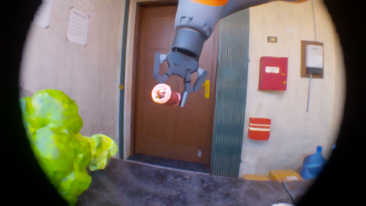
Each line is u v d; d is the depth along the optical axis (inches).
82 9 46.75
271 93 57.63
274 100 57.44
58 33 38.98
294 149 55.94
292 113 56.05
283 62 52.90
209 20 12.55
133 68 73.62
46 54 35.88
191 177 9.08
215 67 65.93
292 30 55.27
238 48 59.78
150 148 76.36
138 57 75.82
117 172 8.97
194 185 8.29
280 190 7.51
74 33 44.87
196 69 13.57
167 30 73.37
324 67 52.91
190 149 72.27
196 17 12.14
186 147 72.64
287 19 55.54
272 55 57.22
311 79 54.24
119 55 70.23
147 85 76.02
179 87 72.79
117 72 70.61
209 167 67.32
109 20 61.99
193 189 7.94
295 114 55.81
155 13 74.31
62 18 39.54
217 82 59.64
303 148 55.14
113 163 9.97
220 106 59.61
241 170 60.38
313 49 51.61
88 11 49.64
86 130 52.59
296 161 55.73
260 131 55.14
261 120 55.16
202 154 71.16
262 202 6.72
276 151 57.47
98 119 59.22
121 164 9.96
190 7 12.23
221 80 59.33
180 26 12.99
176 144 73.94
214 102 66.33
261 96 58.42
